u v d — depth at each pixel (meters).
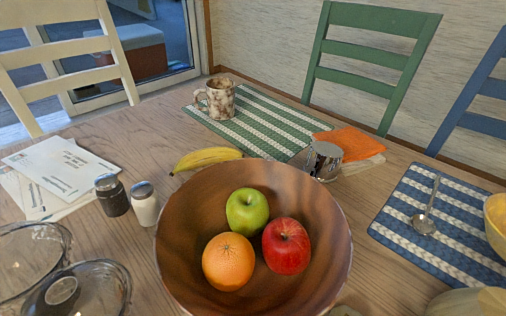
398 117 1.825
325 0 1.093
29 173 0.569
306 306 0.336
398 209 0.530
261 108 0.820
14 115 2.098
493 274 0.442
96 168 0.583
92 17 1.044
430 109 1.682
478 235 0.494
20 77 2.580
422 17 0.934
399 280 0.427
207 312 0.325
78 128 0.712
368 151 0.638
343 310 0.362
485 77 0.853
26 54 0.943
